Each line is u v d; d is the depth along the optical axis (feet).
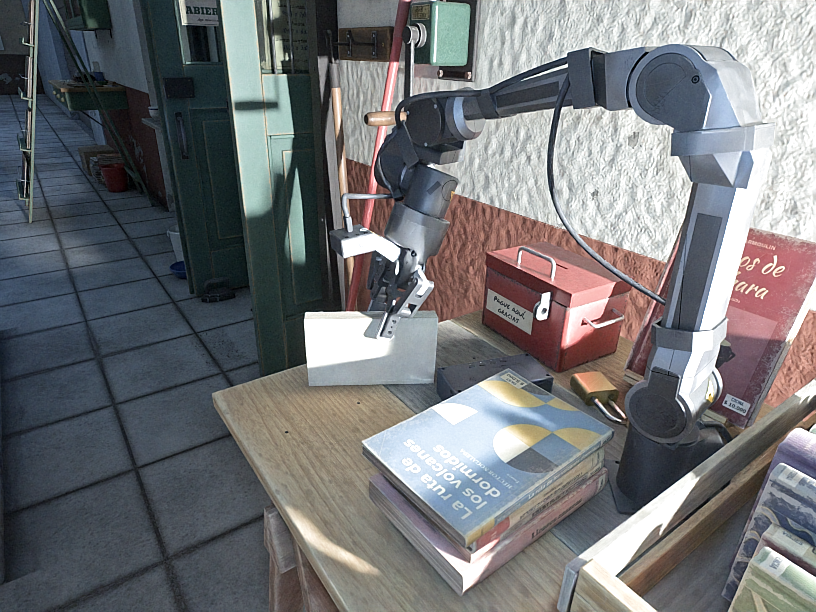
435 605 1.480
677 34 2.619
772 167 2.418
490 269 2.848
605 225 3.209
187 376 6.999
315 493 1.845
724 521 1.714
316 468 1.955
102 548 4.582
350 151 5.502
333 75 4.810
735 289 2.118
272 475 1.918
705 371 1.623
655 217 2.935
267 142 5.788
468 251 4.289
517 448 1.644
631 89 1.411
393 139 2.191
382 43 4.492
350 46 4.899
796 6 2.210
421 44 3.630
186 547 4.608
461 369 2.347
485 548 1.453
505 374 2.004
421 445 1.642
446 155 2.059
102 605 4.116
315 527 1.713
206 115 8.219
